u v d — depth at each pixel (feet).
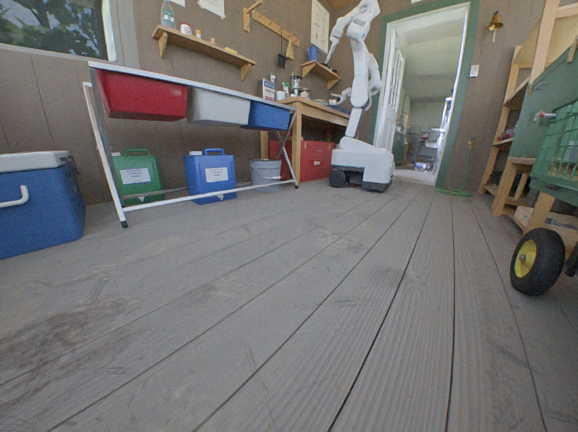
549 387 0.784
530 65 4.455
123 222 2.565
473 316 1.298
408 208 4.035
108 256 1.922
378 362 1.016
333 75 8.090
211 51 4.447
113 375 0.872
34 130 2.766
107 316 1.214
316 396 0.859
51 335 1.019
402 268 1.904
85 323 1.139
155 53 3.820
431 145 22.980
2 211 1.624
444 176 6.952
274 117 4.426
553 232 1.305
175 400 0.807
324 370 0.978
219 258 1.999
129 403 0.768
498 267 1.905
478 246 2.383
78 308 1.246
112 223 2.782
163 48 3.748
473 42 5.274
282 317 1.312
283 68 6.409
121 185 3.498
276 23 5.906
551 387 0.782
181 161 4.898
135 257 1.937
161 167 4.567
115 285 1.514
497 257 2.108
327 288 1.610
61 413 0.678
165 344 1.071
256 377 0.935
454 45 10.173
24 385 0.744
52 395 0.733
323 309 1.390
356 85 5.151
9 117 2.486
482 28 5.027
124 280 1.583
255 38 5.513
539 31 2.830
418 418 0.754
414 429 0.716
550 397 0.741
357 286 1.639
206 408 0.790
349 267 1.912
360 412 0.792
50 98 2.813
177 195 4.557
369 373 0.960
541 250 1.277
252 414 0.781
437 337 1.152
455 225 3.122
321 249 2.251
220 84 5.129
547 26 2.723
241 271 1.801
